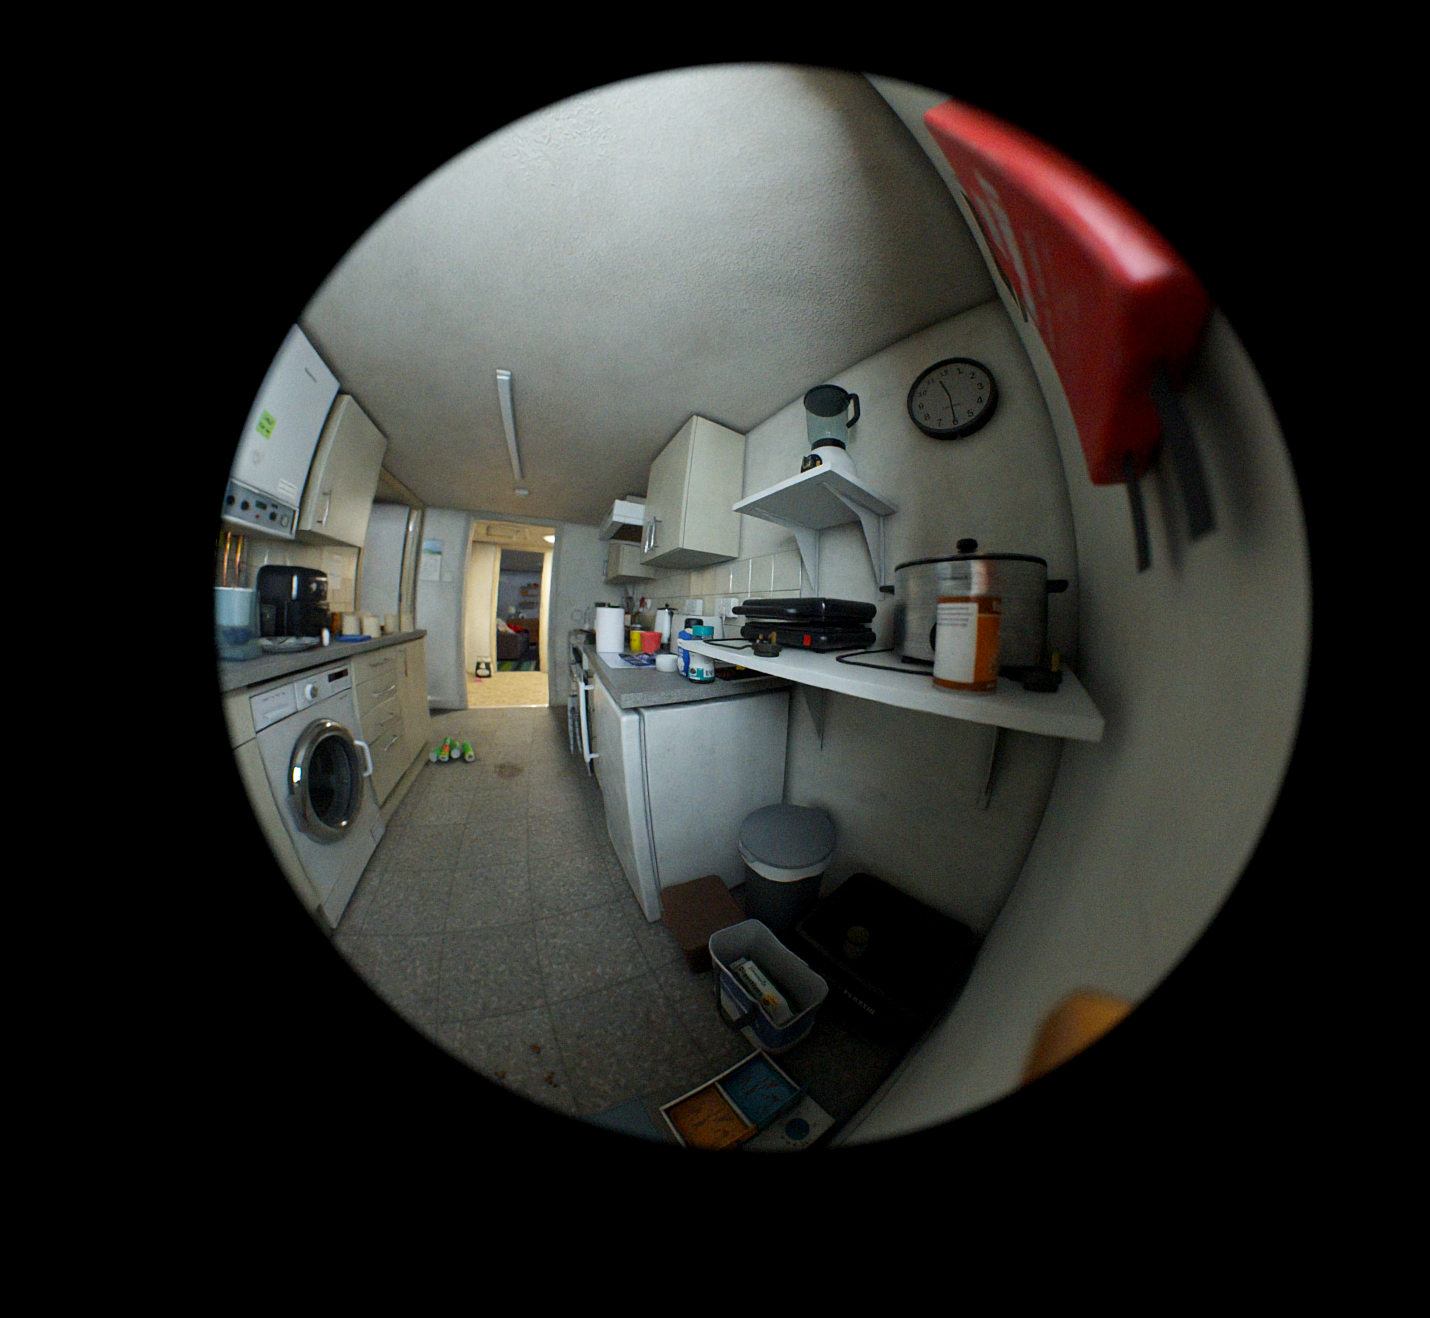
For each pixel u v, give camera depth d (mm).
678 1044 264
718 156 195
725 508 1289
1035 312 114
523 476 1627
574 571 2837
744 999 325
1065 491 416
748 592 1264
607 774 881
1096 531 243
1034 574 339
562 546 2741
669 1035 286
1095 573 266
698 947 478
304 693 287
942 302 508
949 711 253
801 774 972
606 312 590
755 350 811
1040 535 467
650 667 989
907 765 679
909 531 720
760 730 930
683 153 180
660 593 2140
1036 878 242
